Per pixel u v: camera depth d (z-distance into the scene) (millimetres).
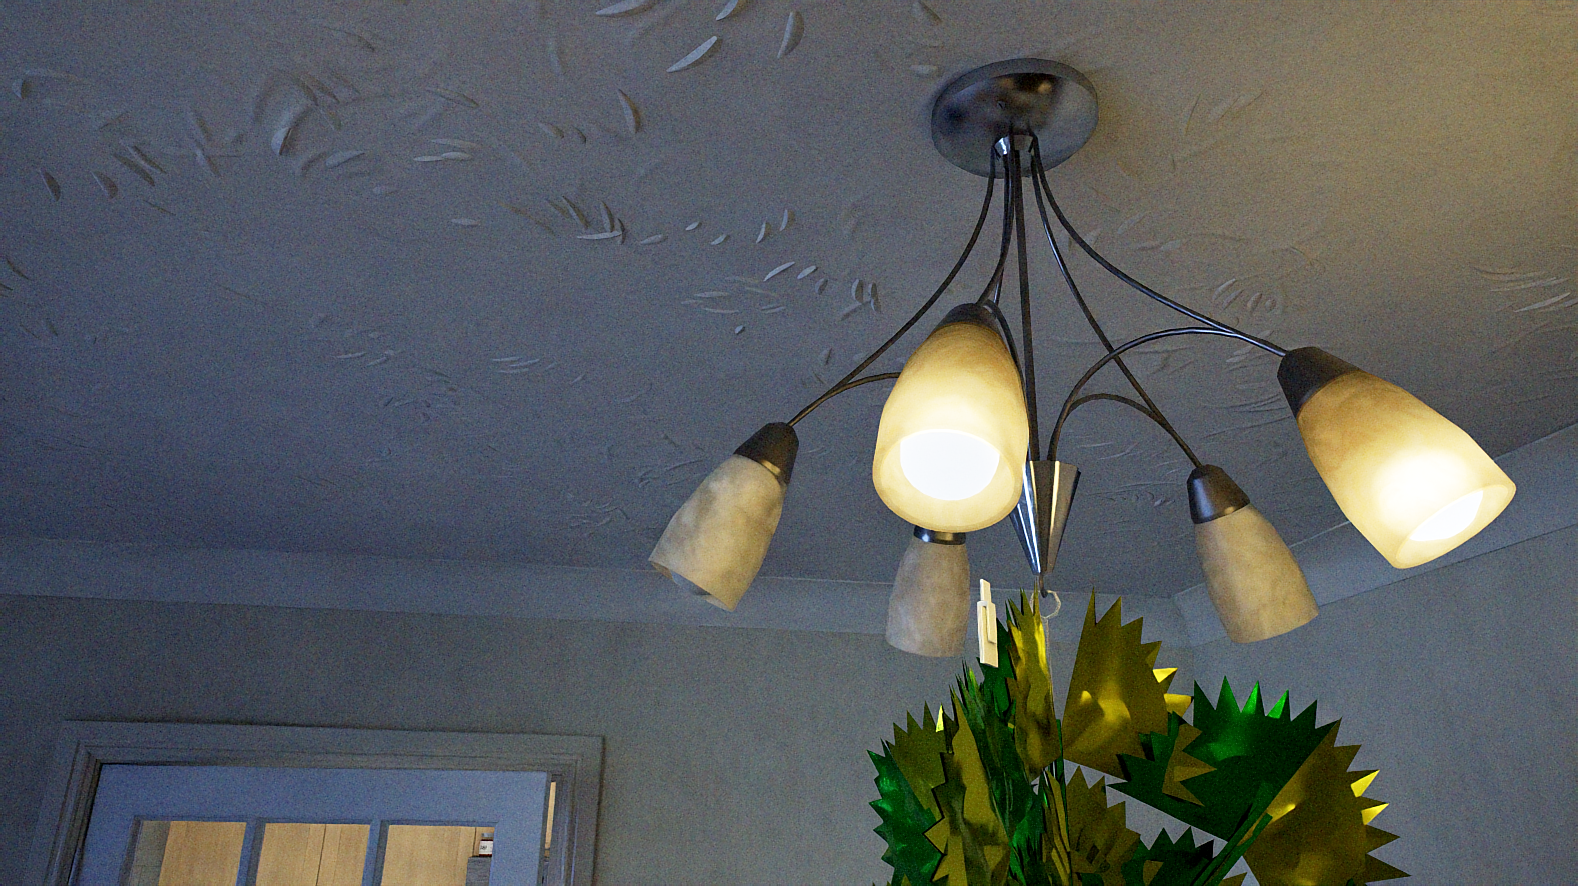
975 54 721
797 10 685
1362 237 929
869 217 913
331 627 2116
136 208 920
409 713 2085
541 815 1911
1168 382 1230
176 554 2062
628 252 976
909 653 2277
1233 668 2208
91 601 2065
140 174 867
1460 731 1595
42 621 2040
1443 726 1629
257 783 1950
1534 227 909
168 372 1255
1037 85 723
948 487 466
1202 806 617
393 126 806
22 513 1844
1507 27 688
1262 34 698
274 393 1310
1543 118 773
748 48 719
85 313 1113
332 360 1214
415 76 752
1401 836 1701
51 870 1892
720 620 2233
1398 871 601
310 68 743
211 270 1021
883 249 963
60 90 773
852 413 1338
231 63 743
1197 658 2352
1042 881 559
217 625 2085
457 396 1309
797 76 745
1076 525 1798
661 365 1211
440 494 1695
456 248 974
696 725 2160
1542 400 1260
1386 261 967
